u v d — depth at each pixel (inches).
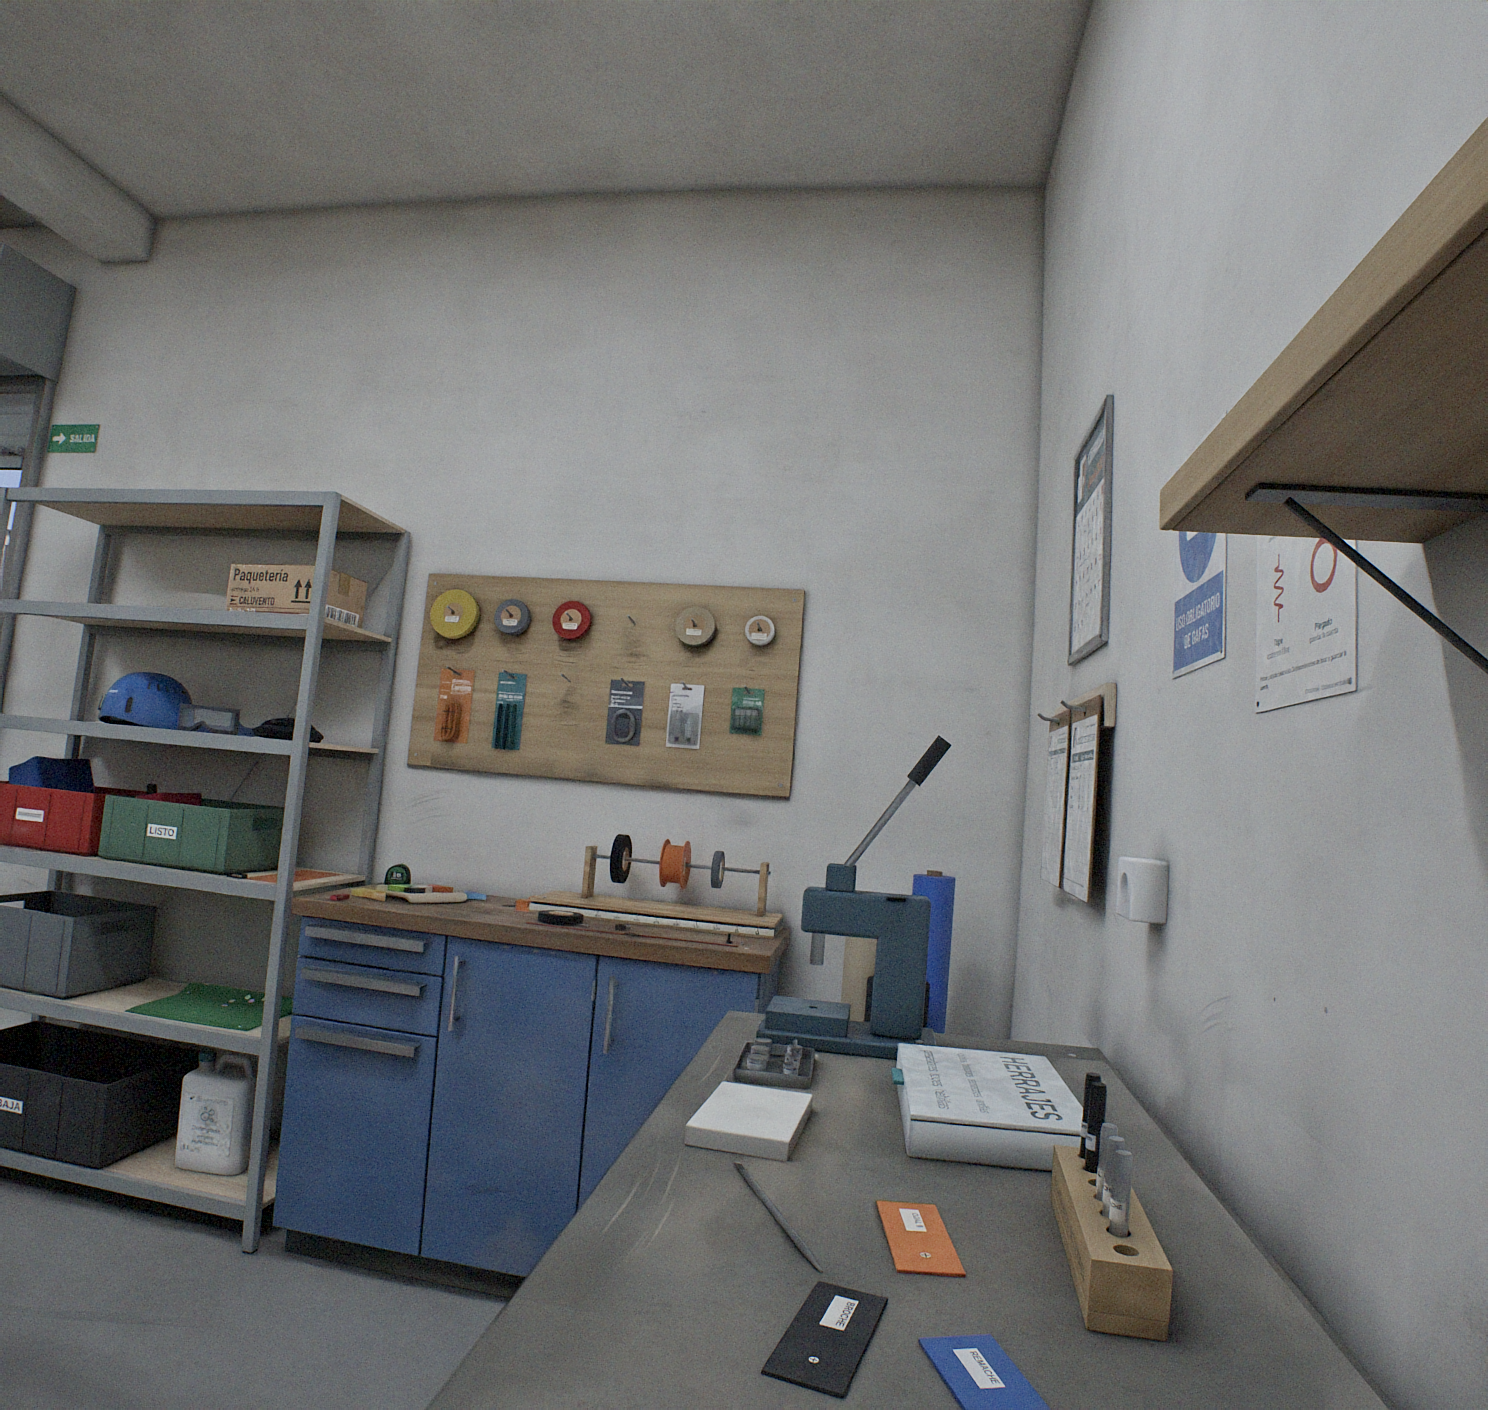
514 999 85.50
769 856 101.39
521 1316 22.85
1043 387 100.85
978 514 102.38
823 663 103.02
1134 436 58.76
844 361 106.83
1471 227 11.51
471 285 115.53
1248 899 35.60
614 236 113.30
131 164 112.72
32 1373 66.78
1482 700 21.69
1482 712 21.66
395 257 117.81
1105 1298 23.95
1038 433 102.43
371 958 88.06
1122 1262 24.02
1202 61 46.38
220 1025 92.81
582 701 105.94
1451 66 23.83
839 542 104.37
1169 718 48.01
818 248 109.02
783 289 109.05
